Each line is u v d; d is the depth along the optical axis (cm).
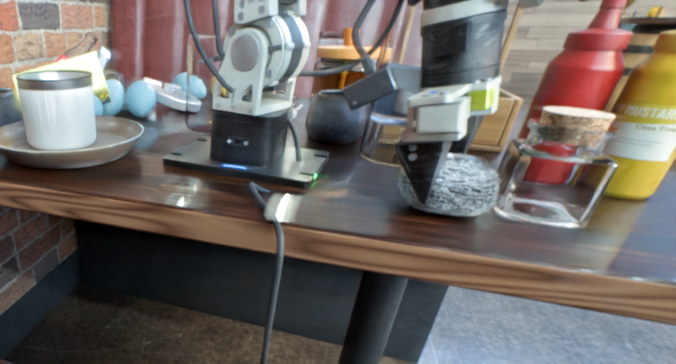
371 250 34.6
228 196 42.2
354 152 56.0
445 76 33.0
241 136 47.3
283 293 130.0
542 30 532.0
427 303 114.2
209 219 39.0
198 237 40.4
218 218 38.6
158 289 148.7
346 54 62.8
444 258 32.7
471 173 36.2
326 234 35.4
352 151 56.4
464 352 127.8
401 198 41.4
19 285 128.1
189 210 39.6
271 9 40.3
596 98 40.0
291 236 36.7
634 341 131.7
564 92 40.9
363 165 50.9
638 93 38.3
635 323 139.4
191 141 61.7
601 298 29.9
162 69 144.7
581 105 40.5
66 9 126.3
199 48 43.2
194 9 134.4
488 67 31.8
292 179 44.0
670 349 128.4
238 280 134.1
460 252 32.1
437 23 32.2
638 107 38.4
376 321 72.3
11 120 62.0
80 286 161.1
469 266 32.2
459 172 35.6
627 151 39.6
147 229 42.3
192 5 134.3
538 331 136.2
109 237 146.4
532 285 31.2
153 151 57.1
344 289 121.6
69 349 130.0
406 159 34.3
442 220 36.8
